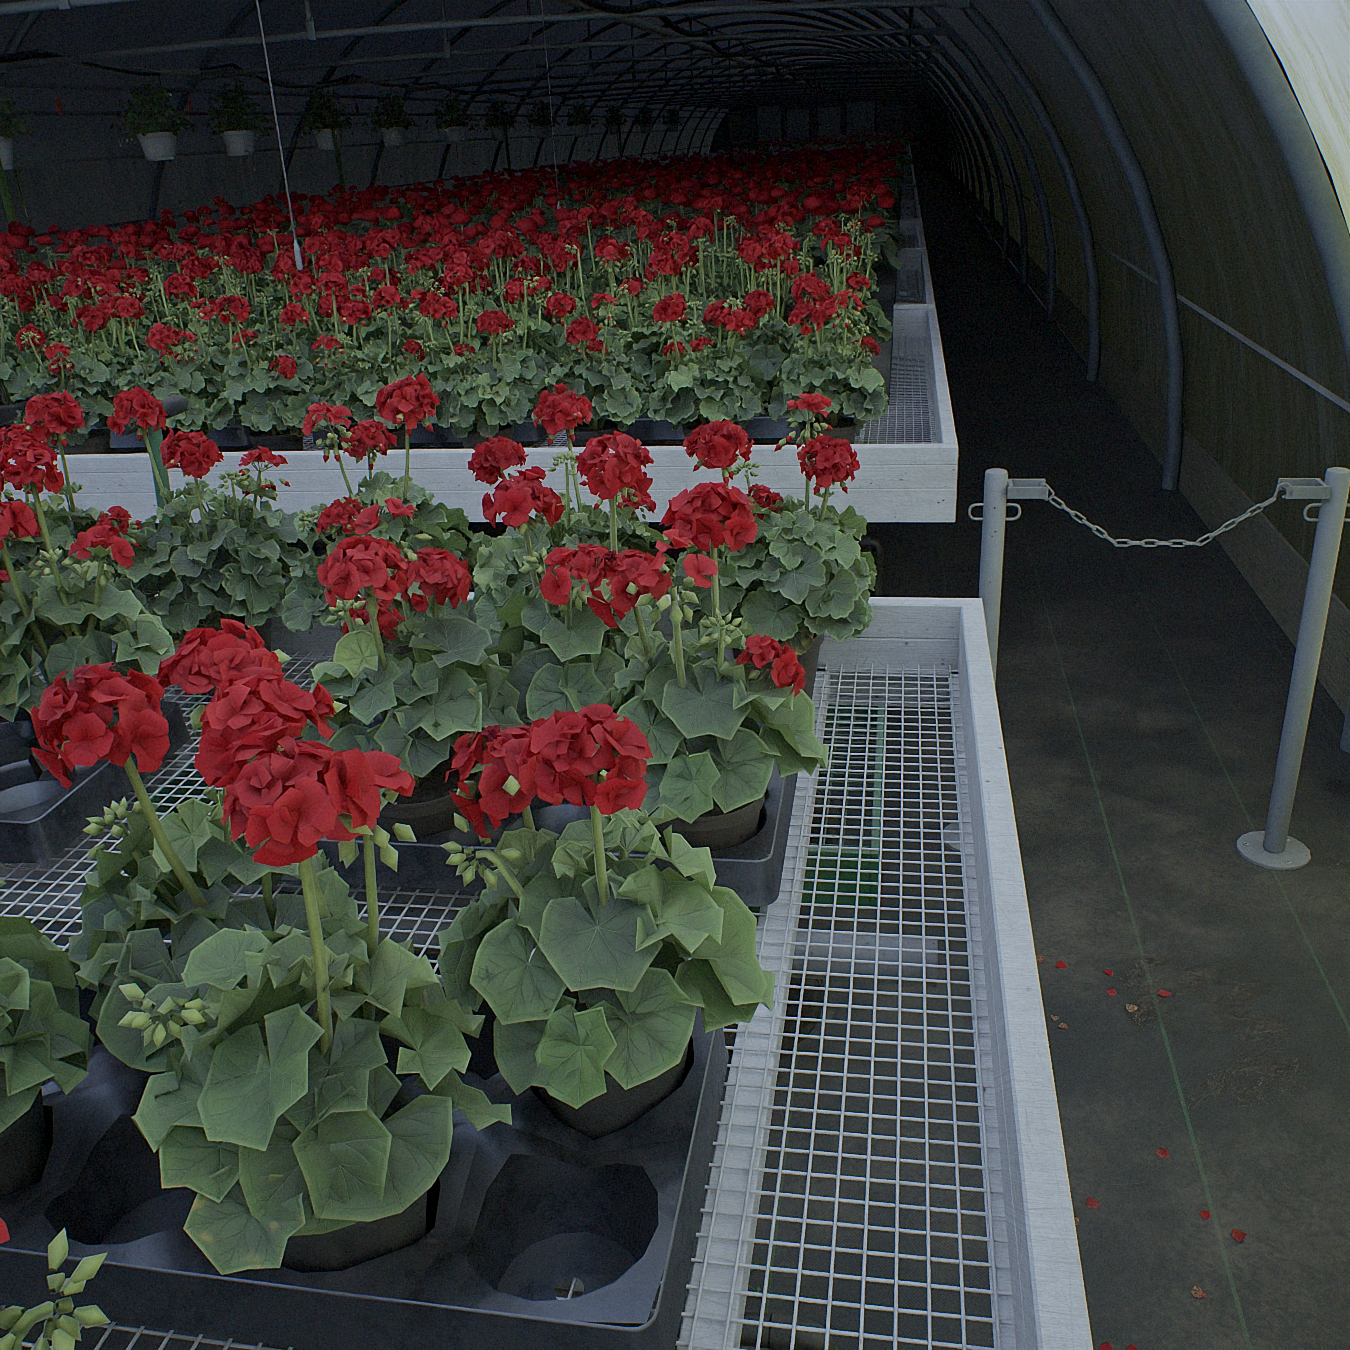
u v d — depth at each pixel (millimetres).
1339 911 2269
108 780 1241
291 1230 595
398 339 2770
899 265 4118
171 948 797
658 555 941
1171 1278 1576
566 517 1368
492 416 2365
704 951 754
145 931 745
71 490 1512
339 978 615
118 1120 778
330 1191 615
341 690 1065
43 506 1487
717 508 1034
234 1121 596
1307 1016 2014
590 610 1133
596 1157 750
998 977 852
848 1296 1581
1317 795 2652
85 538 1224
